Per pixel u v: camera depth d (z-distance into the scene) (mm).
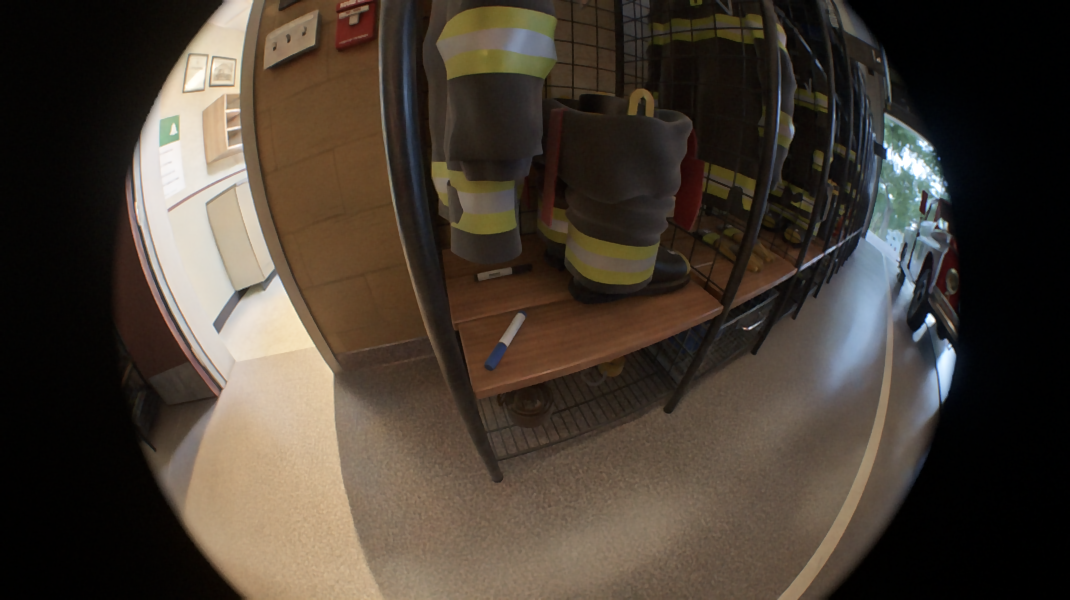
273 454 530
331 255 683
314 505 445
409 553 415
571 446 729
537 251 730
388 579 327
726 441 662
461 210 316
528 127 237
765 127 309
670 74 507
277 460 519
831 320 1062
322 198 585
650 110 322
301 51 295
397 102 158
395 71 142
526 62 204
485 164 265
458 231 336
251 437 540
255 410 649
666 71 518
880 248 3175
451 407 839
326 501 474
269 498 381
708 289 608
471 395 383
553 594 351
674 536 447
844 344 871
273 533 279
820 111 396
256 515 293
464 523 521
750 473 539
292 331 1083
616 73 649
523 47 191
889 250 3492
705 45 368
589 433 763
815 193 583
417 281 253
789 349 941
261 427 598
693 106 515
